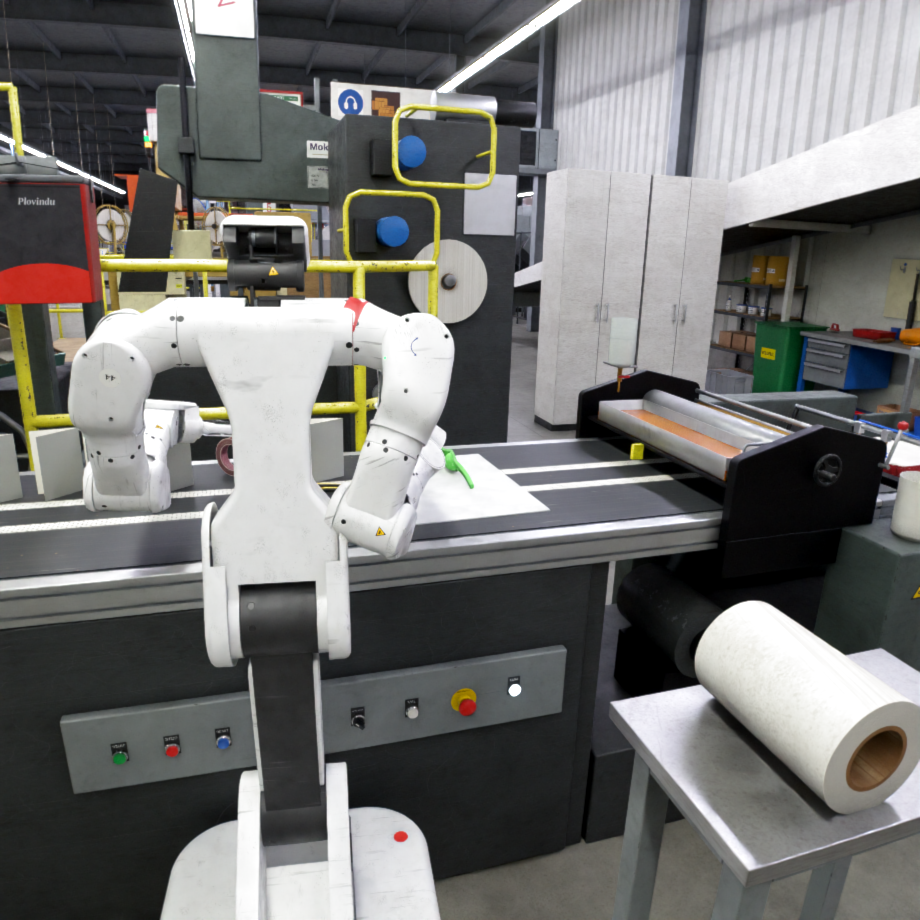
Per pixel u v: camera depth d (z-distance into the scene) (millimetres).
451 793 1681
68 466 1699
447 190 3521
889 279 6274
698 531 1665
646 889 1011
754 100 7837
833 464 1689
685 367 6439
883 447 1723
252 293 1033
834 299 6940
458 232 3598
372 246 3397
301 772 1201
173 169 3775
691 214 6017
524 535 1546
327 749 1512
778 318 7243
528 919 1669
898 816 769
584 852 1869
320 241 4837
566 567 1591
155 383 3823
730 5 8014
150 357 998
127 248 3575
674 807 1955
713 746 885
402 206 3480
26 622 1266
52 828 1403
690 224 6042
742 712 869
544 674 1627
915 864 1823
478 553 1507
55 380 2532
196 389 3897
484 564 1517
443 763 1647
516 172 3596
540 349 6369
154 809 1459
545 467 2023
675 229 6014
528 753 1715
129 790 1429
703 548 1685
